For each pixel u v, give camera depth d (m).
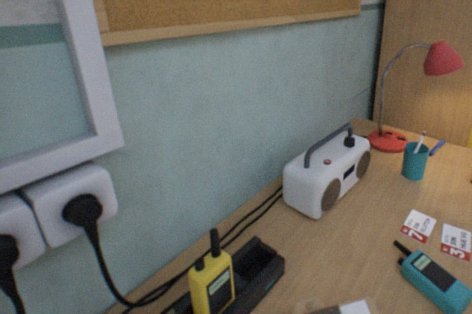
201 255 0.588
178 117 0.532
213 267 0.430
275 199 0.750
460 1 1.063
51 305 0.421
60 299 0.430
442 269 0.553
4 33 0.322
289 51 0.775
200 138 0.585
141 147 0.485
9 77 0.334
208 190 0.634
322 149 0.768
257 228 0.667
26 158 0.347
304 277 0.562
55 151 0.365
